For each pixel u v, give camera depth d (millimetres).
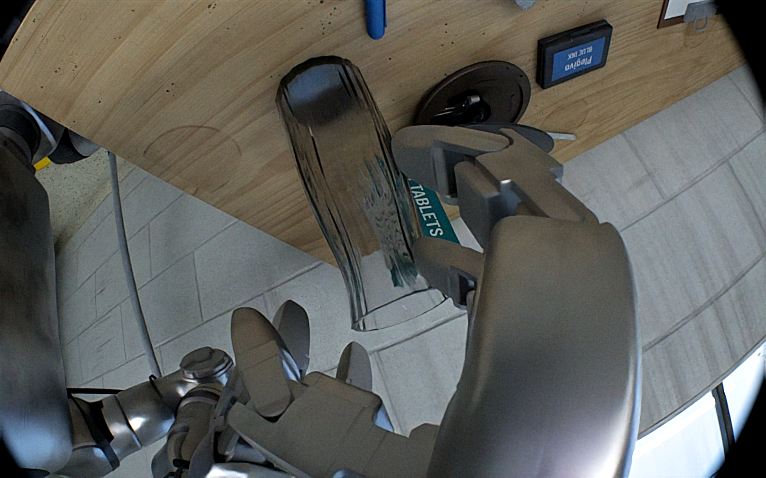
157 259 982
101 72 203
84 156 418
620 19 308
